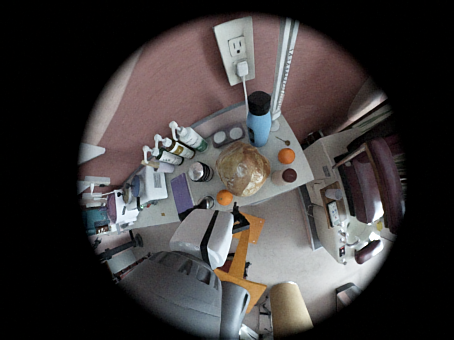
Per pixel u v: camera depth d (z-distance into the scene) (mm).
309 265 884
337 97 274
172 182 366
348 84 191
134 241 1360
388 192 144
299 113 388
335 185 455
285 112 364
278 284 901
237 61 114
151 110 158
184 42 68
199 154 368
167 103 166
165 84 122
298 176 291
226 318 150
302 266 903
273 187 303
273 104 208
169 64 91
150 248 1430
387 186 146
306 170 287
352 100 290
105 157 170
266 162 252
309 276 849
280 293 750
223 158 246
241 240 761
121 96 87
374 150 172
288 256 969
